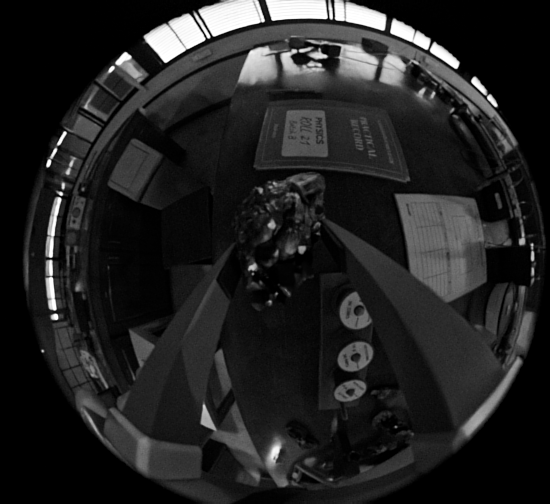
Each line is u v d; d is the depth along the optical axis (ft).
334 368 0.608
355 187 0.699
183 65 1.613
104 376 1.285
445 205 0.589
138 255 2.940
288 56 0.855
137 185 1.972
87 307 1.352
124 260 2.476
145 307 2.970
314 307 0.704
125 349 1.946
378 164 0.641
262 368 0.726
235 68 2.561
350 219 0.697
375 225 0.676
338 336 0.612
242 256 0.200
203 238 1.800
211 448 3.082
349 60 0.729
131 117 1.595
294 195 0.183
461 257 0.555
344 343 0.526
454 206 0.573
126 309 2.340
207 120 4.474
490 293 0.451
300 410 0.674
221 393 3.800
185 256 1.836
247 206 0.206
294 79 0.801
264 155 0.737
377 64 0.667
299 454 0.625
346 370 0.475
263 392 0.717
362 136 0.658
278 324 0.726
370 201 0.684
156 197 2.543
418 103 0.605
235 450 3.593
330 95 0.742
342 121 0.679
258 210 0.185
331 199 0.715
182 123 4.663
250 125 0.816
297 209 0.179
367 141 0.653
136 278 2.817
